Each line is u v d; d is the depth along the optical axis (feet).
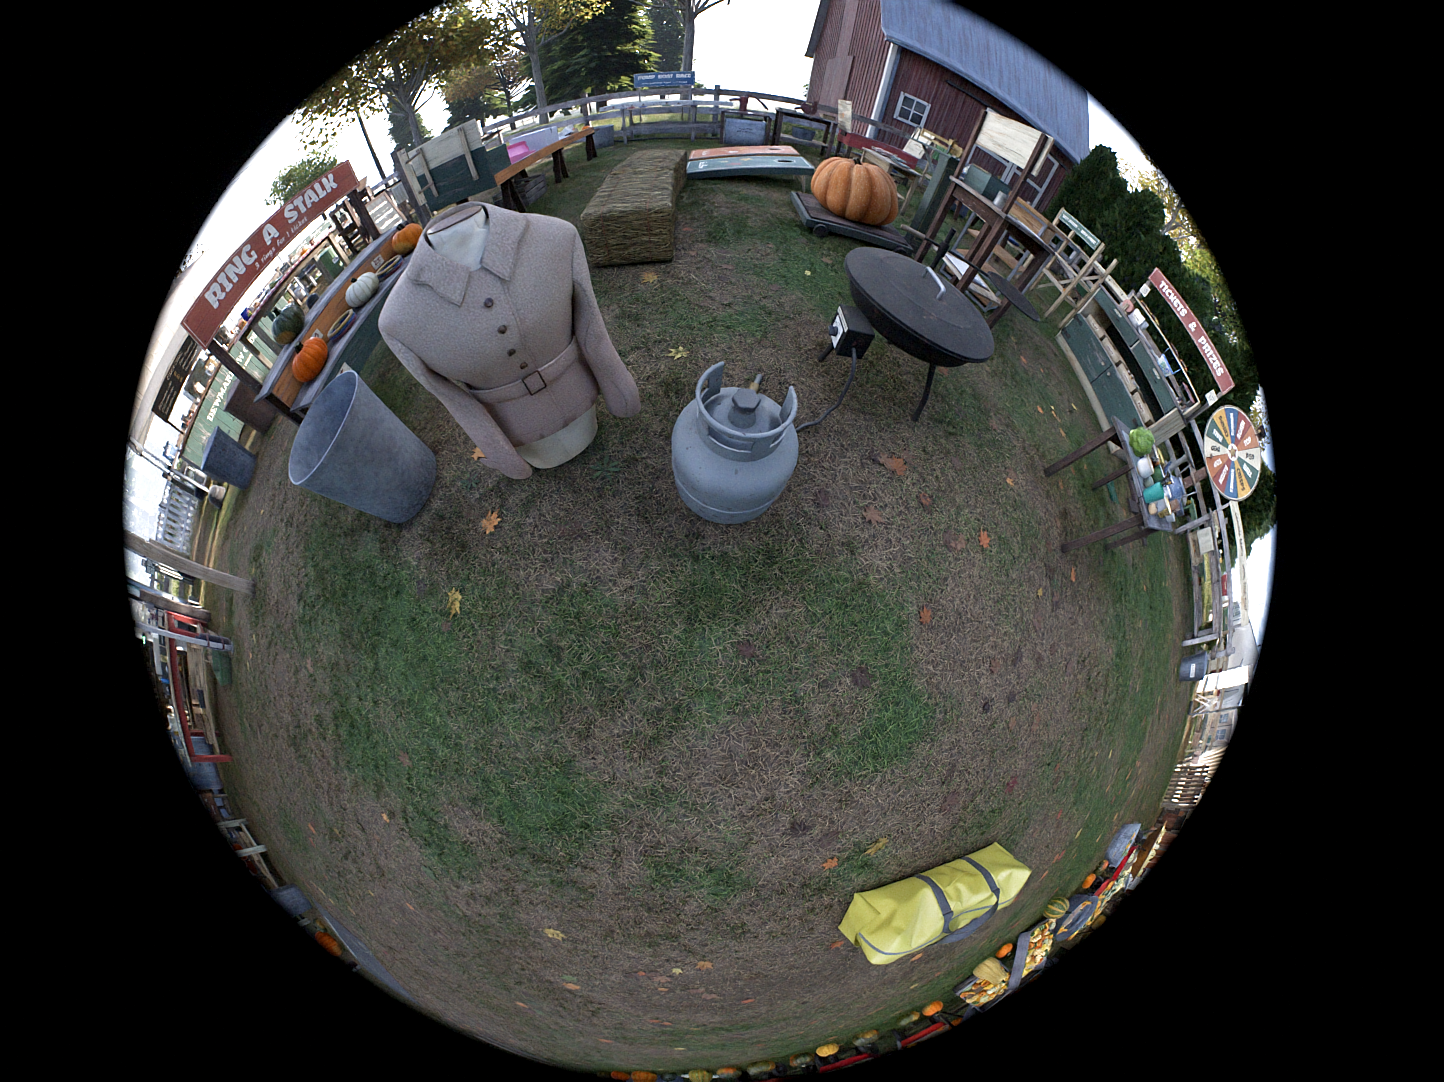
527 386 2.147
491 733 2.468
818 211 5.213
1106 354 3.590
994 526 3.318
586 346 2.295
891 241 5.092
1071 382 4.819
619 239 4.083
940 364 2.667
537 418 2.473
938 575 3.122
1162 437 2.461
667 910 1.801
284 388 1.831
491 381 1.958
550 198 6.219
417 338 1.326
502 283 1.404
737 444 2.165
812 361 3.952
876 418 3.714
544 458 3.122
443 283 1.177
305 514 3.019
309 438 1.899
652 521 3.205
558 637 2.838
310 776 1.488
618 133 9.870
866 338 2.785
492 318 1.507
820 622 2.957
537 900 1.685
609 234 3.956
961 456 3.640
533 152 4.965
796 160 6.065
